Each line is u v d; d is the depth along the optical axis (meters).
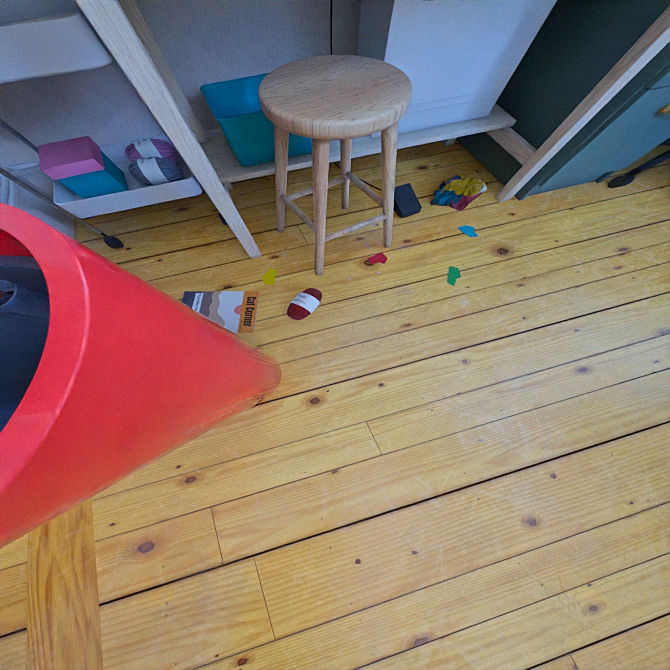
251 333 0.702
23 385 0.260
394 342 0.684
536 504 0.539
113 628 0.478
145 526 0.538
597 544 0.511
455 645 0.460
